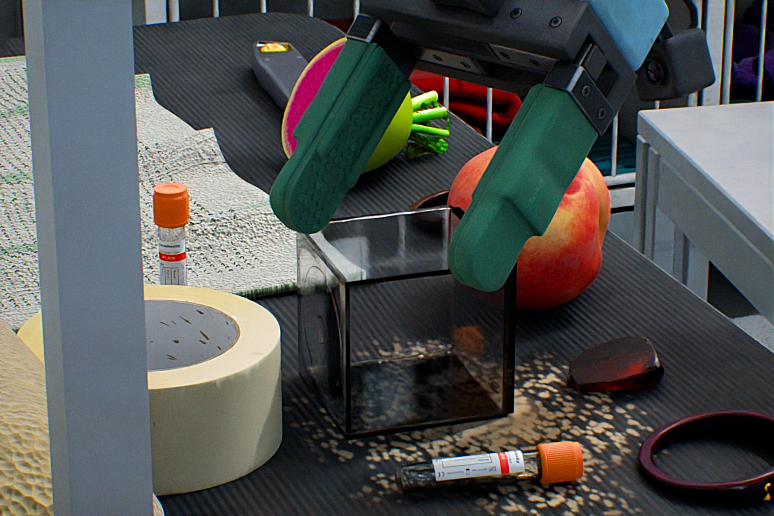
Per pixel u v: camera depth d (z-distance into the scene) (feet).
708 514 3.160
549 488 3.233
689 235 4.708
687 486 3.187
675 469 3.286
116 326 1.942
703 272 4.977
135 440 1.986
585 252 3.720
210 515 3.160
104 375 1.954
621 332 3.742
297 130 2.828
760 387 3.544
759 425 3.344
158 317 3.452
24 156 4.521
